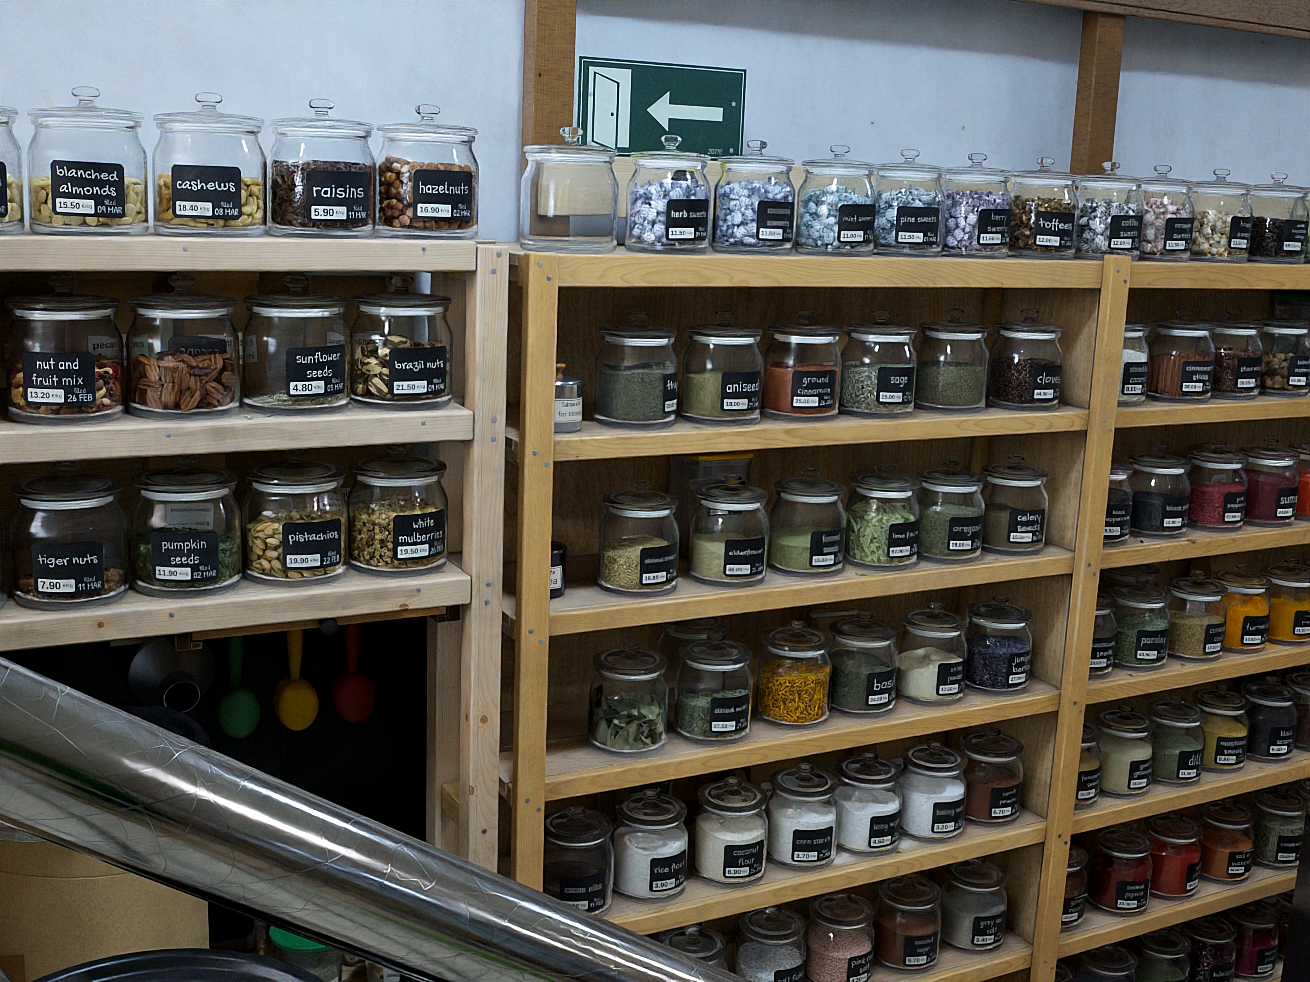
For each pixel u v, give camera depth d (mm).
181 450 1825
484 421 2007
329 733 2385
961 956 2780
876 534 2474
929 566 2528
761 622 2720
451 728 2233
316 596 1945
